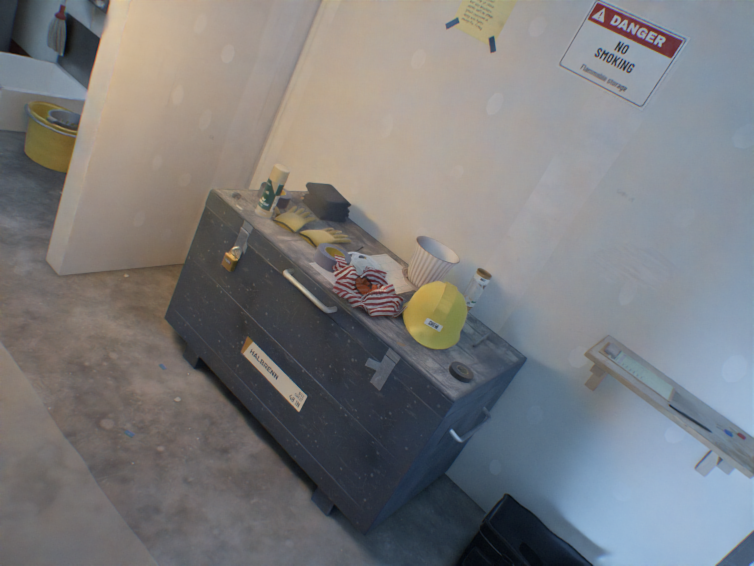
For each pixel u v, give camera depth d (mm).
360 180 2691
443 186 2456
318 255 2079
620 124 2043
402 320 2018
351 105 2675
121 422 2047
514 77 2236
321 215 2432
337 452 2012
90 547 1640
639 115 2006
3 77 3787
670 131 1958
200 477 2002
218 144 2767
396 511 2280
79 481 1791
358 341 1908
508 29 2229
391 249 2637
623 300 2100
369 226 2691
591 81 2080
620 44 2014
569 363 2236
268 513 2004
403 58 2498
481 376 1935
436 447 1962
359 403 1934
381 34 2546
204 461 2067
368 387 1905
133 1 2079
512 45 2227
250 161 2990
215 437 2182
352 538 2075
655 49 1955
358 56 2625
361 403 1929
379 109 2593
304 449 2094
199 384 2380
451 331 1979
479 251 2396
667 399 1848
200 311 2343
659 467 2093
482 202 2365
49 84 4023
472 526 2400
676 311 2007
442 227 2480
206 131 2668
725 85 1857
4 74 3782
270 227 2170
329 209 2454
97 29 3706
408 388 1820
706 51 1876
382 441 1897
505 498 2237
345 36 2653
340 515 2138
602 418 2188
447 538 2281
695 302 1972
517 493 2417
